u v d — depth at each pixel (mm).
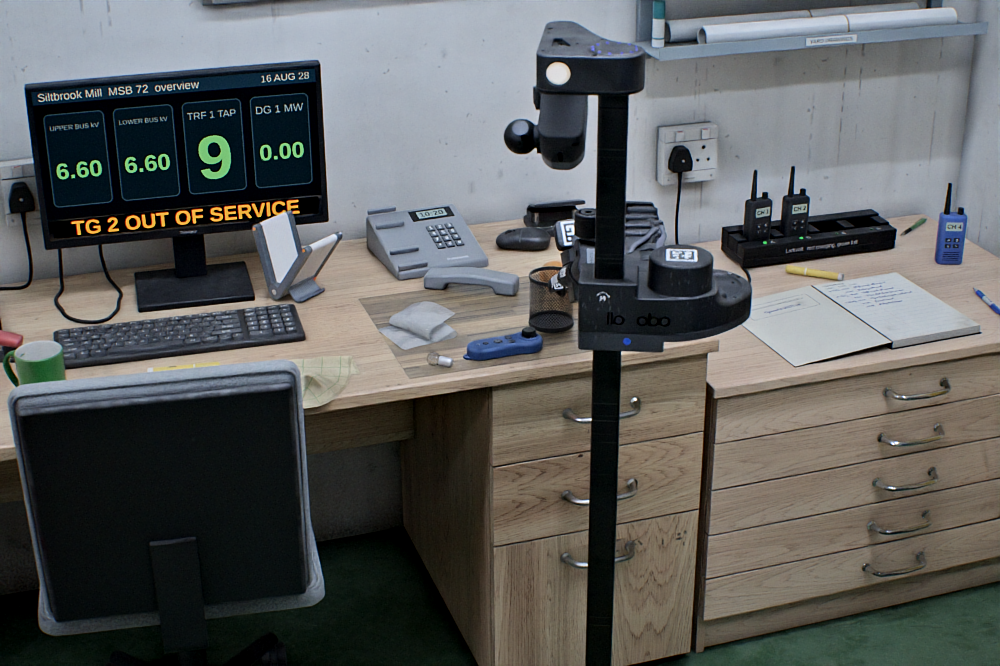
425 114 3132
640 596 2924
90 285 2974
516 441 2692
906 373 2921
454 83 3124
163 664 3052
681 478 2838
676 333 1997
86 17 2841
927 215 3628
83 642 3120
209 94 2798
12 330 2783
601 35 3181
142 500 2286
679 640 3001
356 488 3444
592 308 1992
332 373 2600
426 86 3108
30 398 2195
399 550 3434
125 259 3059
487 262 3029
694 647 3073
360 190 3156
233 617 3201
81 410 2189
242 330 2734
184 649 2430
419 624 3174
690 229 3439
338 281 2976
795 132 3421
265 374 2258
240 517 2338
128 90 2758
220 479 2296
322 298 2900
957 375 2964
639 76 1872
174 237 2927
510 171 3244
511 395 2650
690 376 2751
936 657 3040
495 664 2882
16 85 2851
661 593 2937
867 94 3440
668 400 2757
